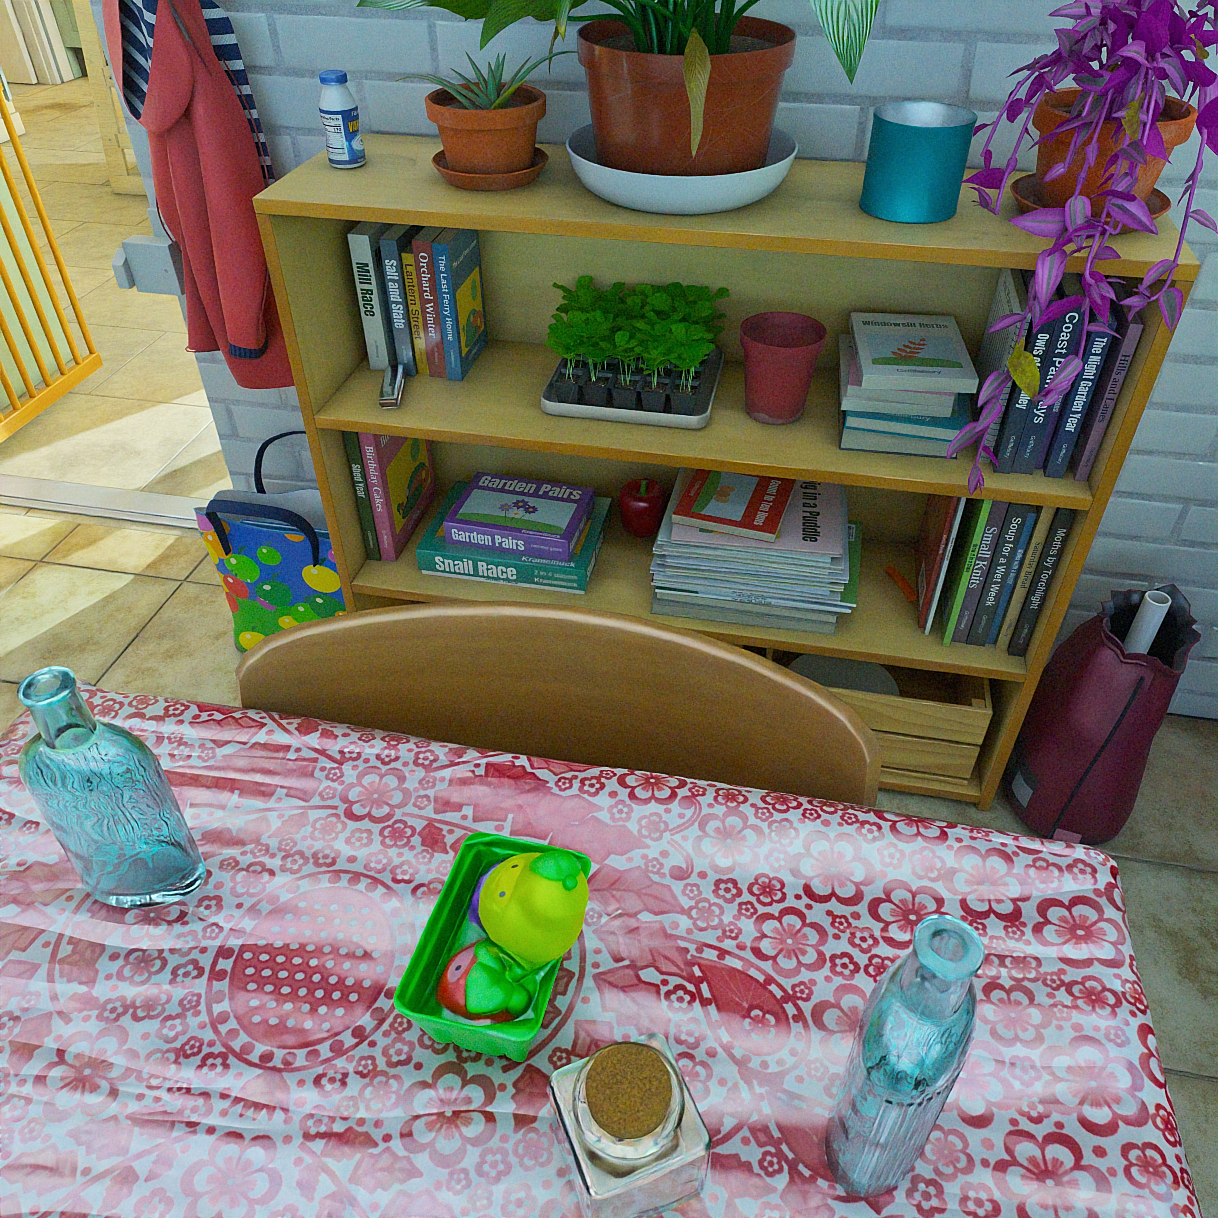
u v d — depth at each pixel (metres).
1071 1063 0.514
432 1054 0.522
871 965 0.561
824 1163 0.481
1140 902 1.456
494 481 1.603
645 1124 0.419
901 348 1.284
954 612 1.391
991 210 1.028
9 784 0.653
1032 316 1.040
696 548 1.411
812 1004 0.543
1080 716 1.416
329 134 1.231
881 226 1.097
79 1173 0.478
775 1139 0.489
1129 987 0.547
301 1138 0.490
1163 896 1.464
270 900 0.593
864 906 0.590
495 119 1.125
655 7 1.010
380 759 0.673
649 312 1.347
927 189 1.079
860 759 0.663
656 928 0.579
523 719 0.791
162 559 2.091
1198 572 1.561
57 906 0.590
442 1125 0.494
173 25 1.221
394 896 0.595
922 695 1.717
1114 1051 0.517
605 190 1.118
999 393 1.119
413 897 0.595
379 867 0.611
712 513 1.420
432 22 1.279
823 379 1.437
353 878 0.605
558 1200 0.469
